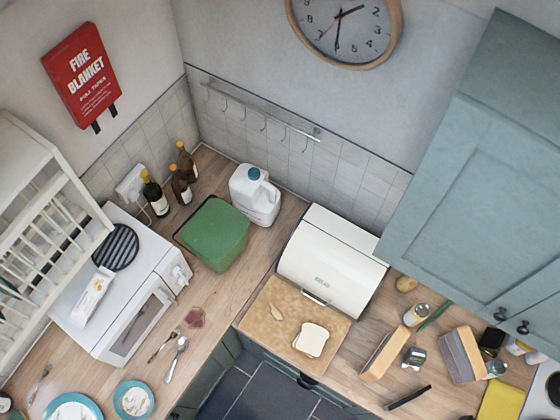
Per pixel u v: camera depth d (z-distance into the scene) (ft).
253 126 5.111
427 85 3.173
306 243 4.946
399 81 3.314
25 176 2.626
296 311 5.037
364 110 3.836
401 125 3.707
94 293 4.045
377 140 4.065
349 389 4.666
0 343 4.154
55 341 4.811
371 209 5.067
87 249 3.749
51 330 4.876
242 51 4.129
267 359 6.751
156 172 5.604
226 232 4.869
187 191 5.503
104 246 4.463
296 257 4.987
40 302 3.483
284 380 7.474
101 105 3.864
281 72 4.067
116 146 4.561
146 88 4.543
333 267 4.852
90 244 3.774
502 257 2.632
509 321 3.158
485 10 2.369
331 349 4.822
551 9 2.082
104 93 3.812
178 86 5.025
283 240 5.556
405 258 3.415
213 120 5.551
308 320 4.986
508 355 4.826
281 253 5.041
